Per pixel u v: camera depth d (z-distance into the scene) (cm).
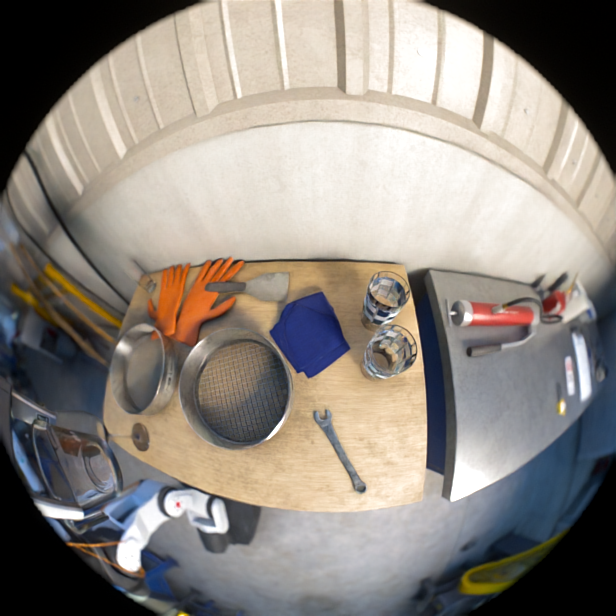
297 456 28.7
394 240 41.0
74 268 43.5
